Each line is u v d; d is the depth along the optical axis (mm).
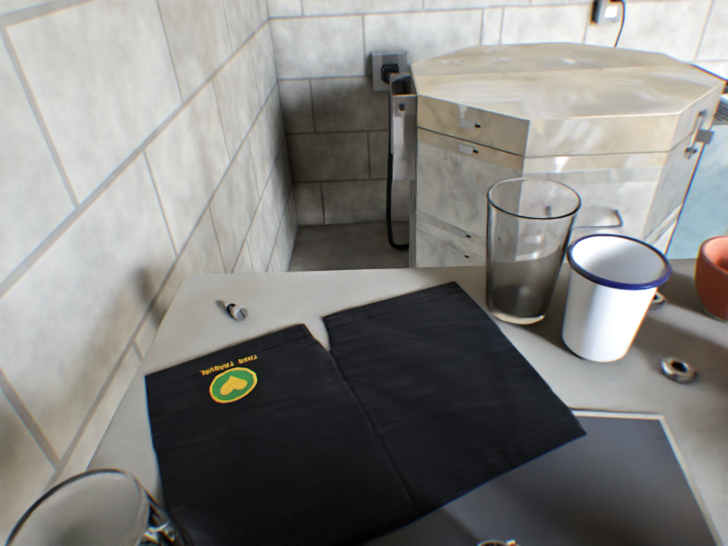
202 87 1016
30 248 502
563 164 857
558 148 841
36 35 522
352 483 369
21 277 488
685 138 896
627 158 851
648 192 888
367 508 353
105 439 419
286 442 401
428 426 408
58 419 536
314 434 406
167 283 819
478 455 384
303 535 339
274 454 392
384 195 2067
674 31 1711
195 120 971
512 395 433
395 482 369
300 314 541
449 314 526
